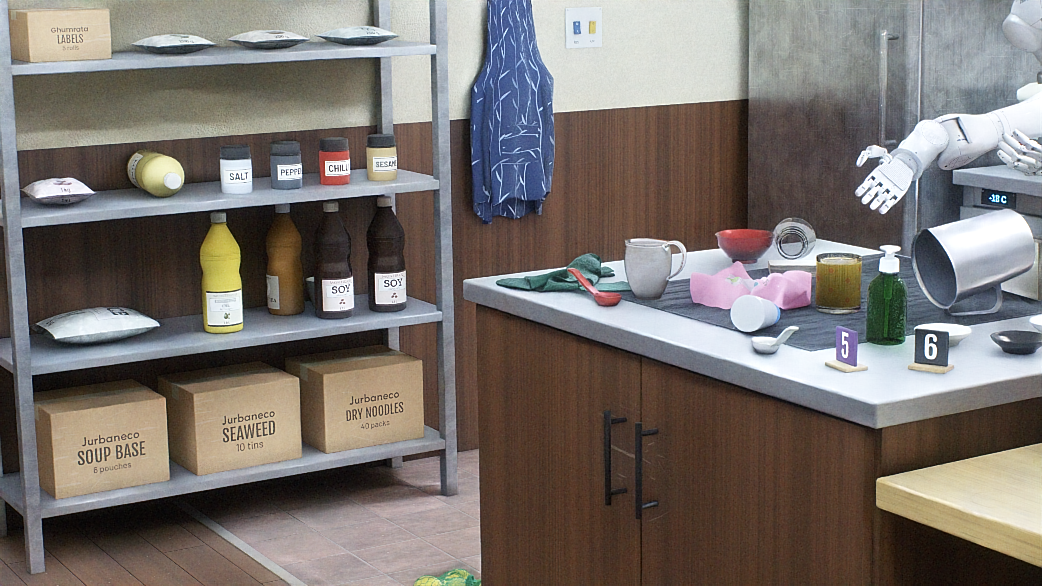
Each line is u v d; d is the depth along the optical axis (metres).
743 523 2.919
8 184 4.294
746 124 5.878
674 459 3.066
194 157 4.919
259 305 5.085
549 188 5.470
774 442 2.828
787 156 5.599
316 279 4.882
